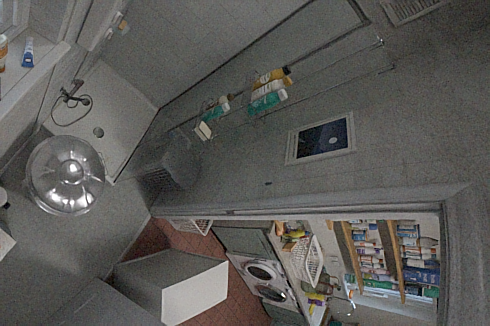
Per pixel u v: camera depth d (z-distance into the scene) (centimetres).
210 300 116.4
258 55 77.4
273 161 80.2
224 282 117.6
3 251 113.5
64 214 133.9
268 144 88.9
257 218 83.0
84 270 194.0
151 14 122.2
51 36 71.8
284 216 62.5
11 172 204.1
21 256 195.7
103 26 71.1
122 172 190.3
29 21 71.7
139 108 200.6
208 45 105.4
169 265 156.5
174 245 195.9
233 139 130.5
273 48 64.9
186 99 160.9
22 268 194.5
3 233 114.5
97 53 169.3
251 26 68.2
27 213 200.0
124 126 198.2
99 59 203.8
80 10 63.5
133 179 203.7
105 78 204.1
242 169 106.9
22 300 191.0
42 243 197.0
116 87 203.0
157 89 180.4
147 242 196.6
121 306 131.5
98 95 201.7
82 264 194.7
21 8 61.6
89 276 193.4
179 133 193.4
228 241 174.8
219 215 113.1
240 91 74.0
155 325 94.7
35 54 73.3
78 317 157.8
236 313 183.2
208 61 115.3
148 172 176.2
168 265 157.2
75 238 197.5
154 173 169.8
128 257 195.1
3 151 141.8
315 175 47.7
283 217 63.4
